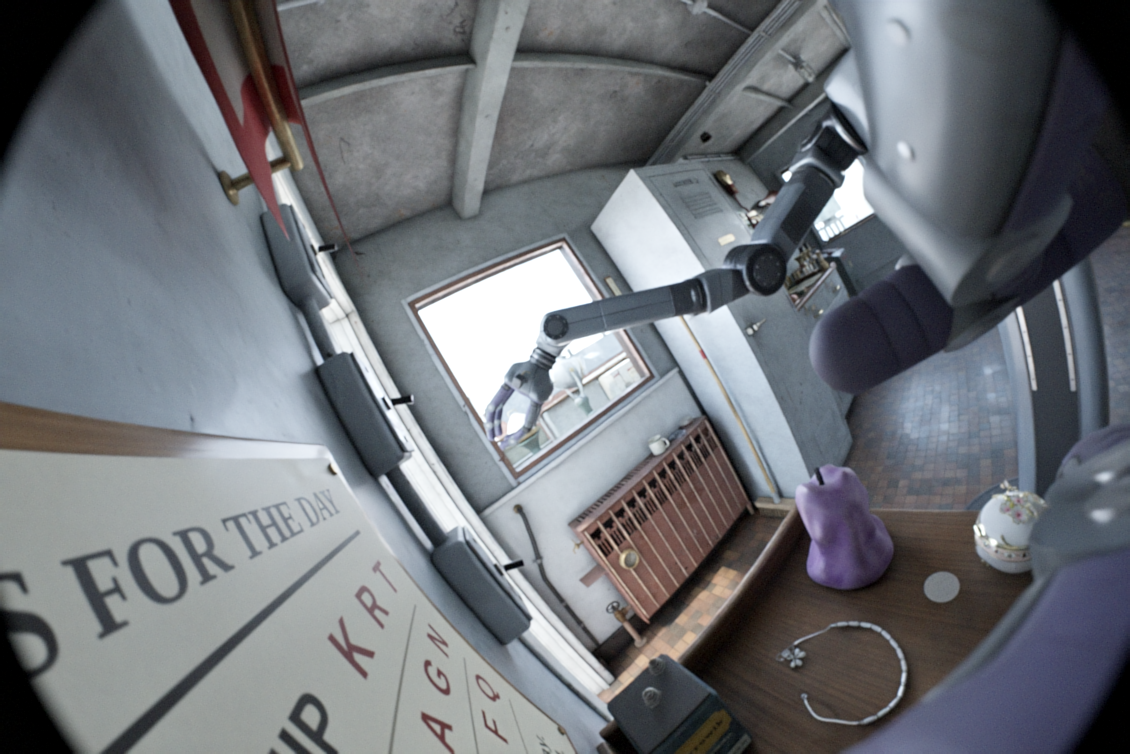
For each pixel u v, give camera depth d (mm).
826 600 231
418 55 629
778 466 1475
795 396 1381
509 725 109
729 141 2347
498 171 1413
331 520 110
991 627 93
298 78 469
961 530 171
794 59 1306
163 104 61
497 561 1098
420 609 134
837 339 50
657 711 157
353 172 897
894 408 1506
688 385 1760
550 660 340
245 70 92
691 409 1728
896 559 208
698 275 579
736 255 560
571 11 699
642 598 1266
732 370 1443
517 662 243
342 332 1037
